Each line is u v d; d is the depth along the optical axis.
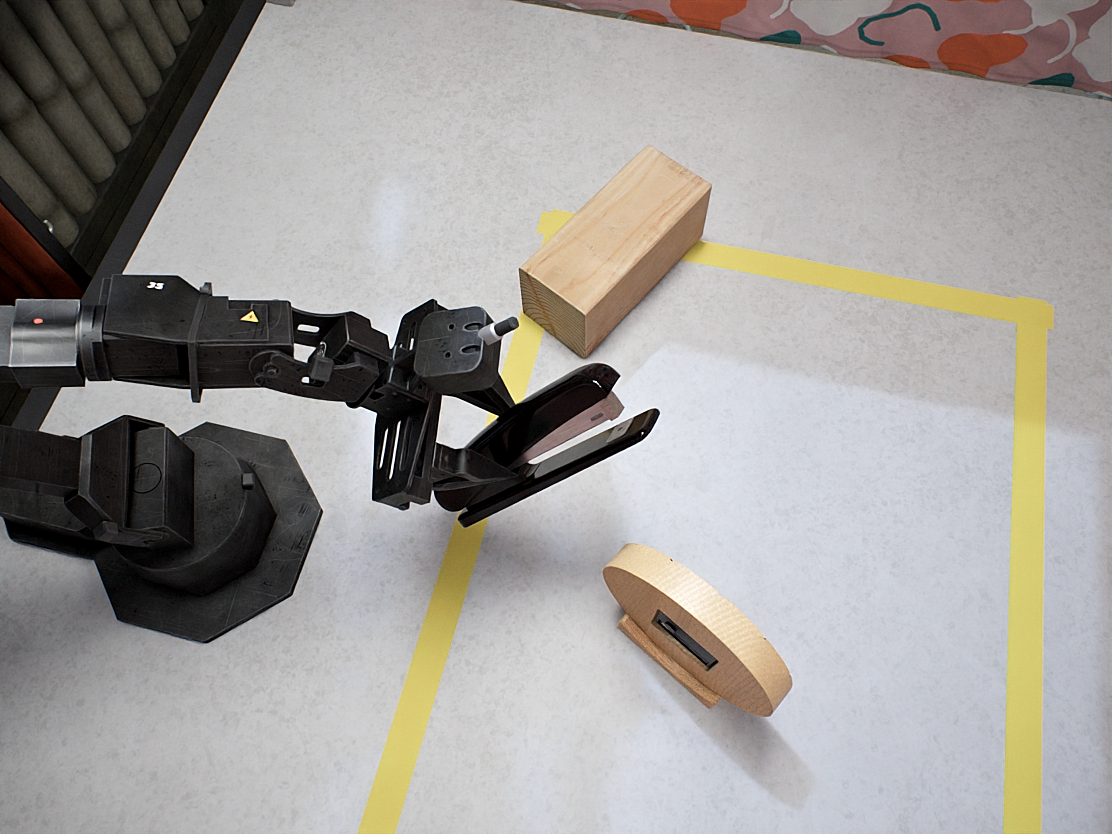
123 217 1.915
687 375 0.899
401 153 1.023
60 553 0.826
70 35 1.688
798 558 0.819
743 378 0.897
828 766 0.744
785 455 0.862
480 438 0.672
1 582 0.815
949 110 1.044
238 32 1.109
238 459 0.794
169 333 0.510
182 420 0.882
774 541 0.825
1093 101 1.048
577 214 0.877
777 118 1.041
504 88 1.064
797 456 0.861
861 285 0.943
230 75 1.075
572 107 1.050
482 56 1.086
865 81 1.064
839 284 0.943
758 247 0.964
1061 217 0.978
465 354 0.524
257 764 0.747
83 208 1.804
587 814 0.729
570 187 1.001
